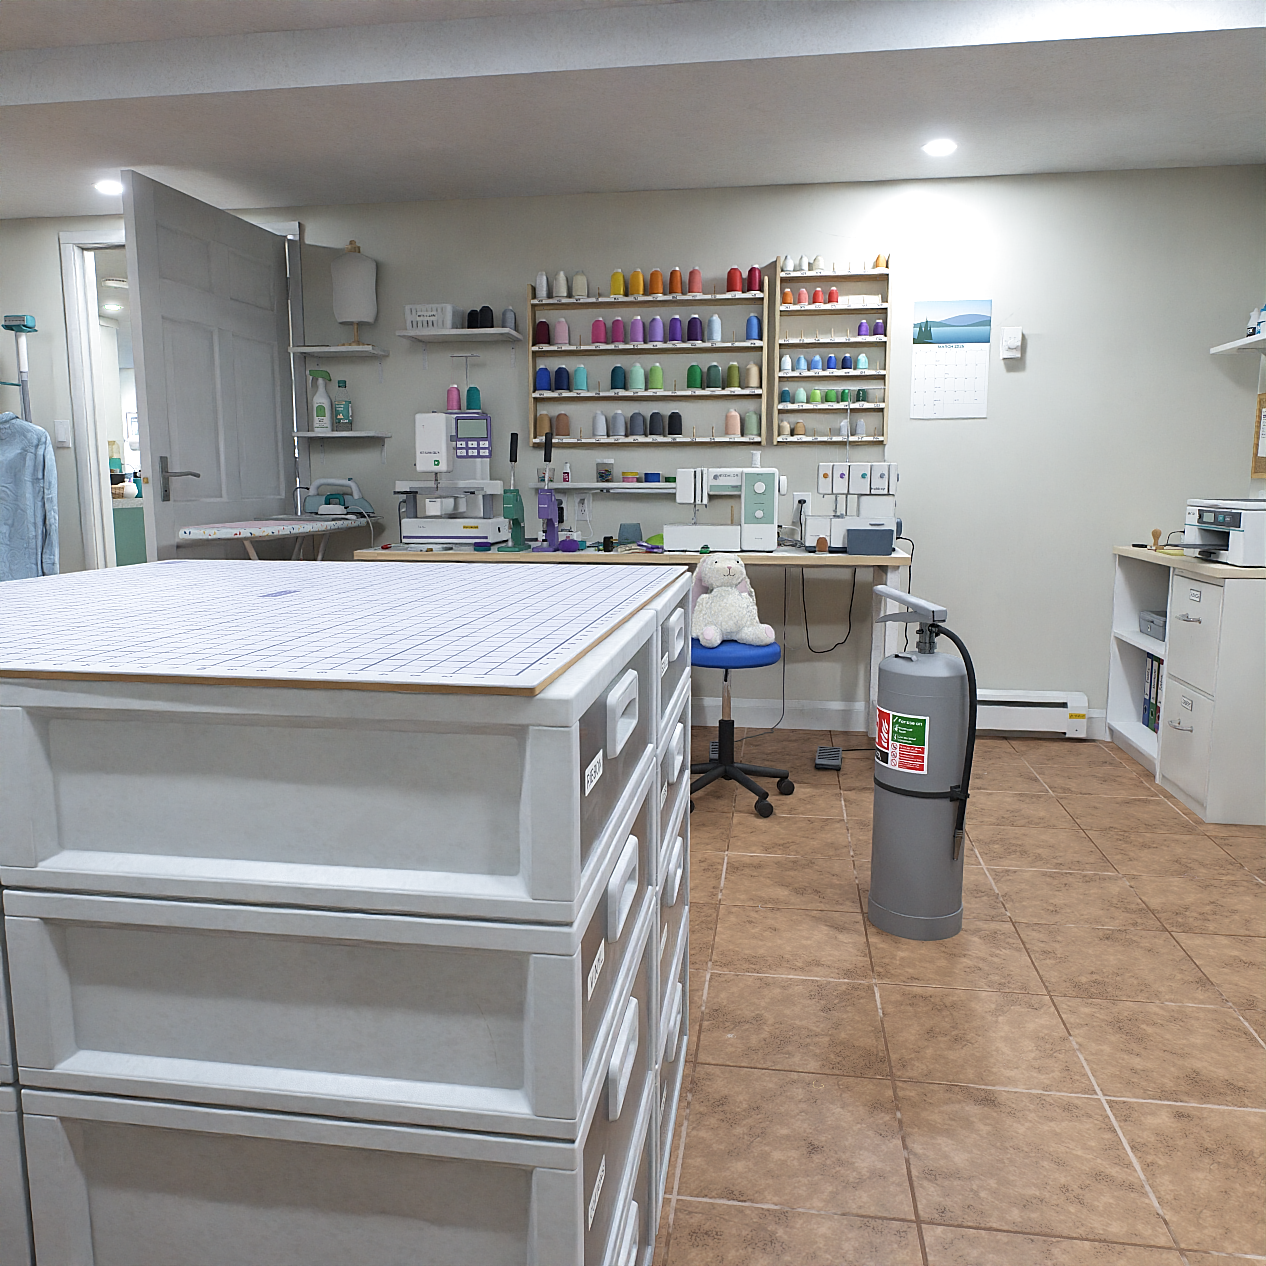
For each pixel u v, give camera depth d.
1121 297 3.709
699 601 3.147
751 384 3.878
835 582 4.006
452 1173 0.836
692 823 2.982
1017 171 3.669
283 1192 0.864
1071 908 2.391
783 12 2.327
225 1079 0.844
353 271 3.961
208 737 0.815
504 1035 0.811
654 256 3.936
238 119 2.744
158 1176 0.881
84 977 0.864
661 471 4.047
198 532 3.089
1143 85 2.516
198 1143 0.870
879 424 3.898
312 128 2.816
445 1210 0.842
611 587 1.391
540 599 1.256
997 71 2.428
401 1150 0.823
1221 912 2.368
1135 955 2.156
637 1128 1.170
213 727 0.813
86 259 4.343
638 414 3.968
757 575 4.048
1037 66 2.398
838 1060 1.771
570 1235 0.810
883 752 2.239
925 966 2.110
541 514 3.523
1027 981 2.046
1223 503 2.992
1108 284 3.709
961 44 2.281
